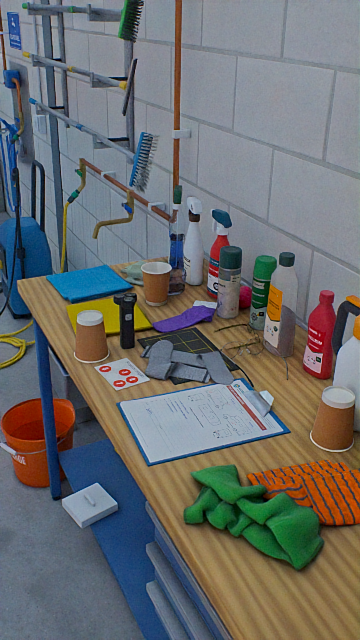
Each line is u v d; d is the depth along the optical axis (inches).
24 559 83.85
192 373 59.43
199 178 85.63
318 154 62.11
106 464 89.50
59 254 162.80
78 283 77.20
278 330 61.92
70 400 105.31
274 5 63.93
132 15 83.34
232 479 45.26
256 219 74.78
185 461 48.39
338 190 60.50
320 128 61.10
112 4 101.34
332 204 61.68
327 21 57.43
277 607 36.81
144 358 62.22
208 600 41.68
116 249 122.36
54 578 81.19
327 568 39.44
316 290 66.64
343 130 58.27
